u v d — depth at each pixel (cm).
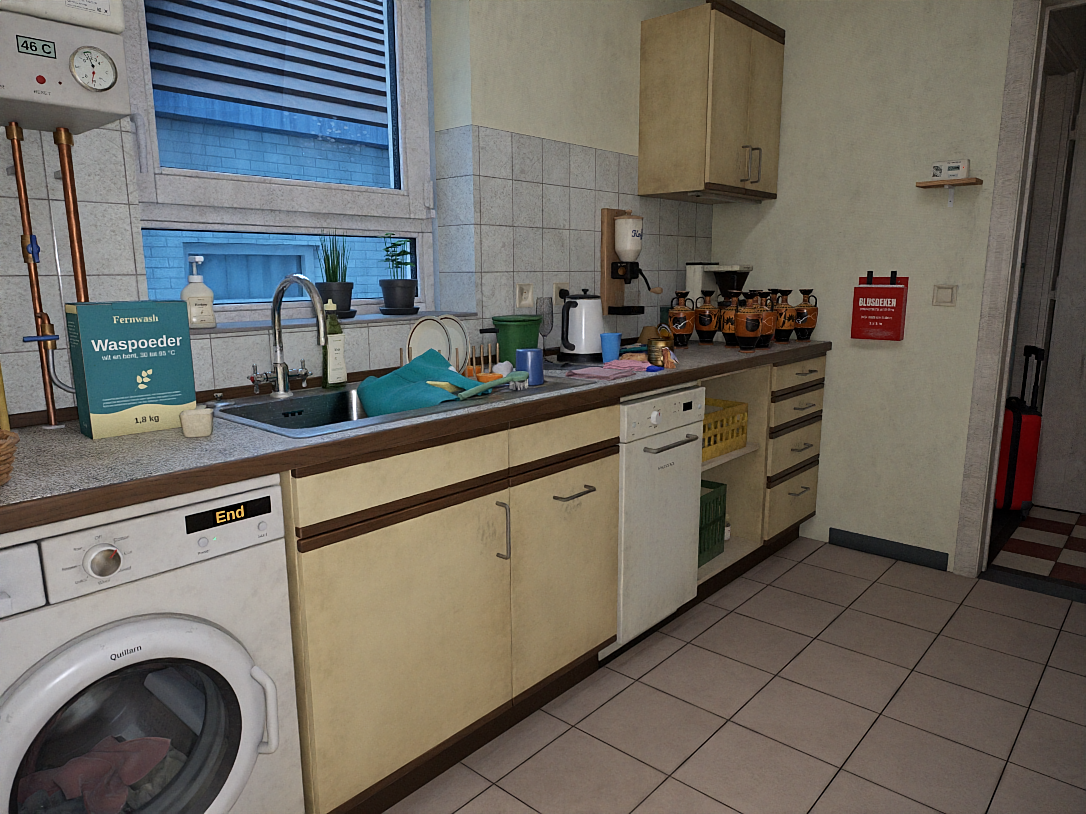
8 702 103.5
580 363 244.1
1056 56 318.1
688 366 234.8
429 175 242.9
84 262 147.6
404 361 219.5
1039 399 374.5
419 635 159.0
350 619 144.8
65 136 141.9
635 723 198.7
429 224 245.4
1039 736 192.1
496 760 184.1
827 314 314.7
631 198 294.4
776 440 287.2
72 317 134.7
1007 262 267.8
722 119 277.8
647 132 290.0
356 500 142.4
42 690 104.5
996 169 265.3
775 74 305.2
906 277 291.6
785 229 321.5
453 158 235.3
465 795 171.9
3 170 141.8
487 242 238.8
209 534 123.9
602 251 282.8
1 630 103.5
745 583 287.0
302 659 140.1
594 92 269.6
